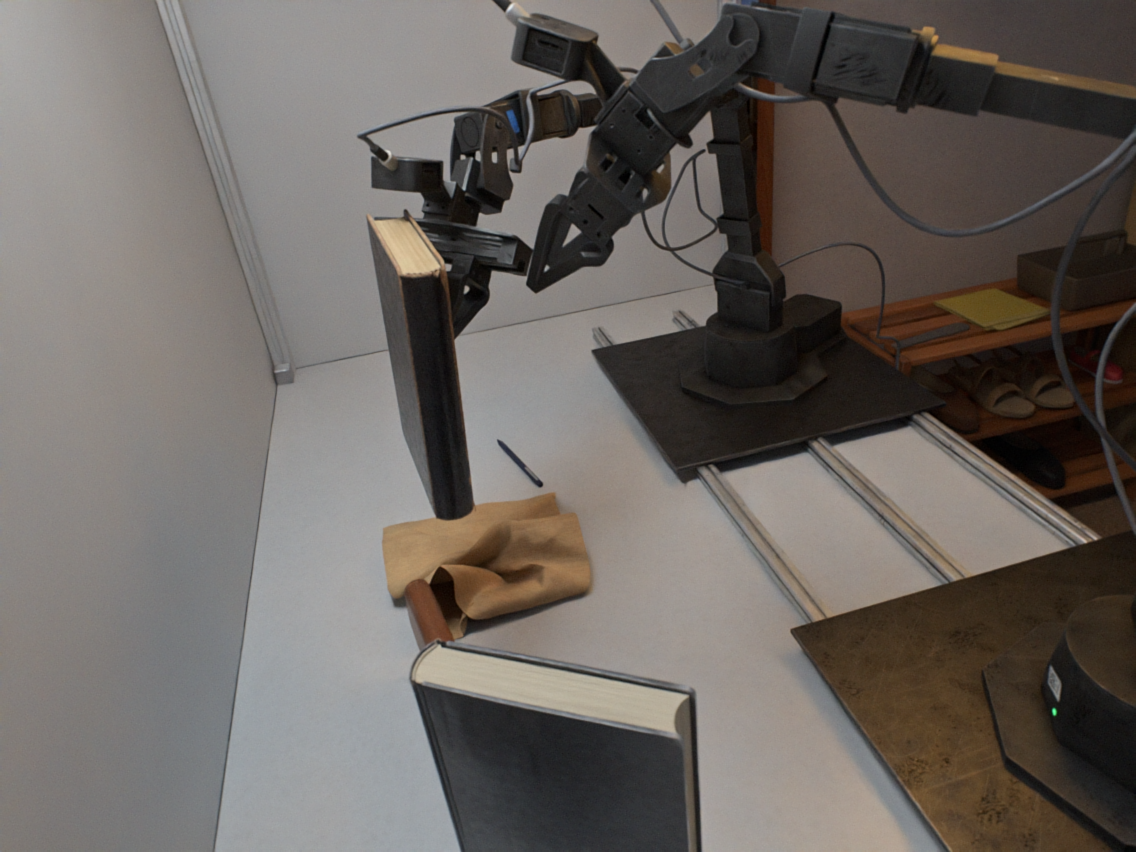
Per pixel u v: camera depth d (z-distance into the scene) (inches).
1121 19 69.59
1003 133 71.94
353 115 49.69
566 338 55.81
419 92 50.08
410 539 35.83
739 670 28.91
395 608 33.64
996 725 24.47
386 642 31.97
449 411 23.91
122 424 25.33
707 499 37.98
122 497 24.04
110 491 23.28
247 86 47.46
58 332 22.21
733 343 43.14
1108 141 75.01
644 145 20.49
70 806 17.47
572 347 54.41
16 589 17.28
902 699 25.88
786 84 17.65
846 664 27.34
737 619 31.08
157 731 22.78
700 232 59.50
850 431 41.81
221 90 47.20
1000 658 26.45
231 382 41.20
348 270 53.96
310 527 39.35
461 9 48.57
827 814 23.87
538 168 54.18
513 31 49.89
